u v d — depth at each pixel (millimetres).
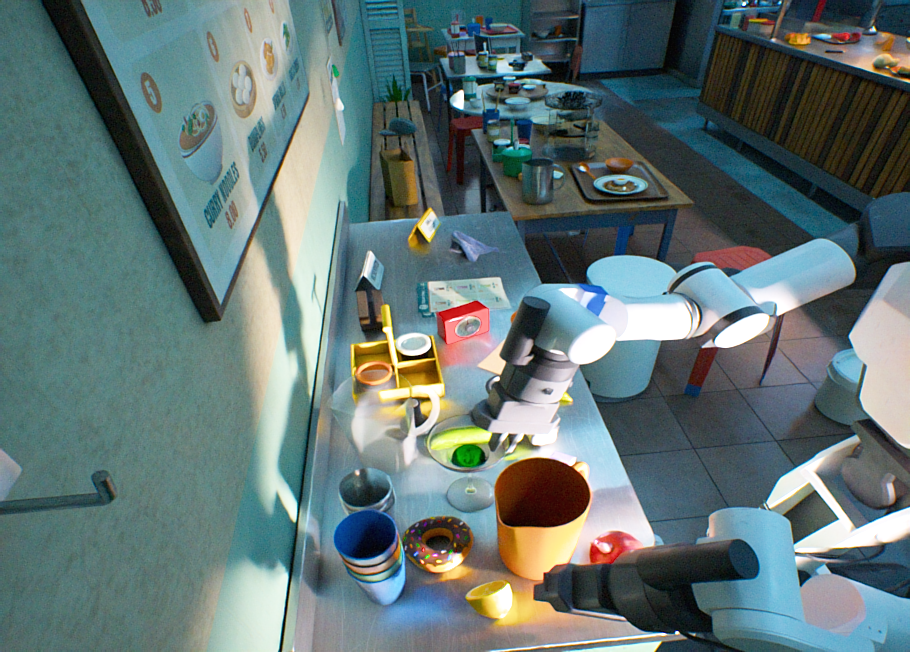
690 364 2426
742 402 2226
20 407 301
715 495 1883
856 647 436
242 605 575
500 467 979
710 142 4646
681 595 492
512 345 692
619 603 536
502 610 745
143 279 454
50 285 338
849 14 5832
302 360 989
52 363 331
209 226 563
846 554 1525
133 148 435
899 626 465
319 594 807
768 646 434
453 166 4475
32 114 341
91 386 367
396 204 2881
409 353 1159
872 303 734
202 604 486
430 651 736
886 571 1309
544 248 3318
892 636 462
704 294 789
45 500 249
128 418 407
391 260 1590
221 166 620
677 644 1341
